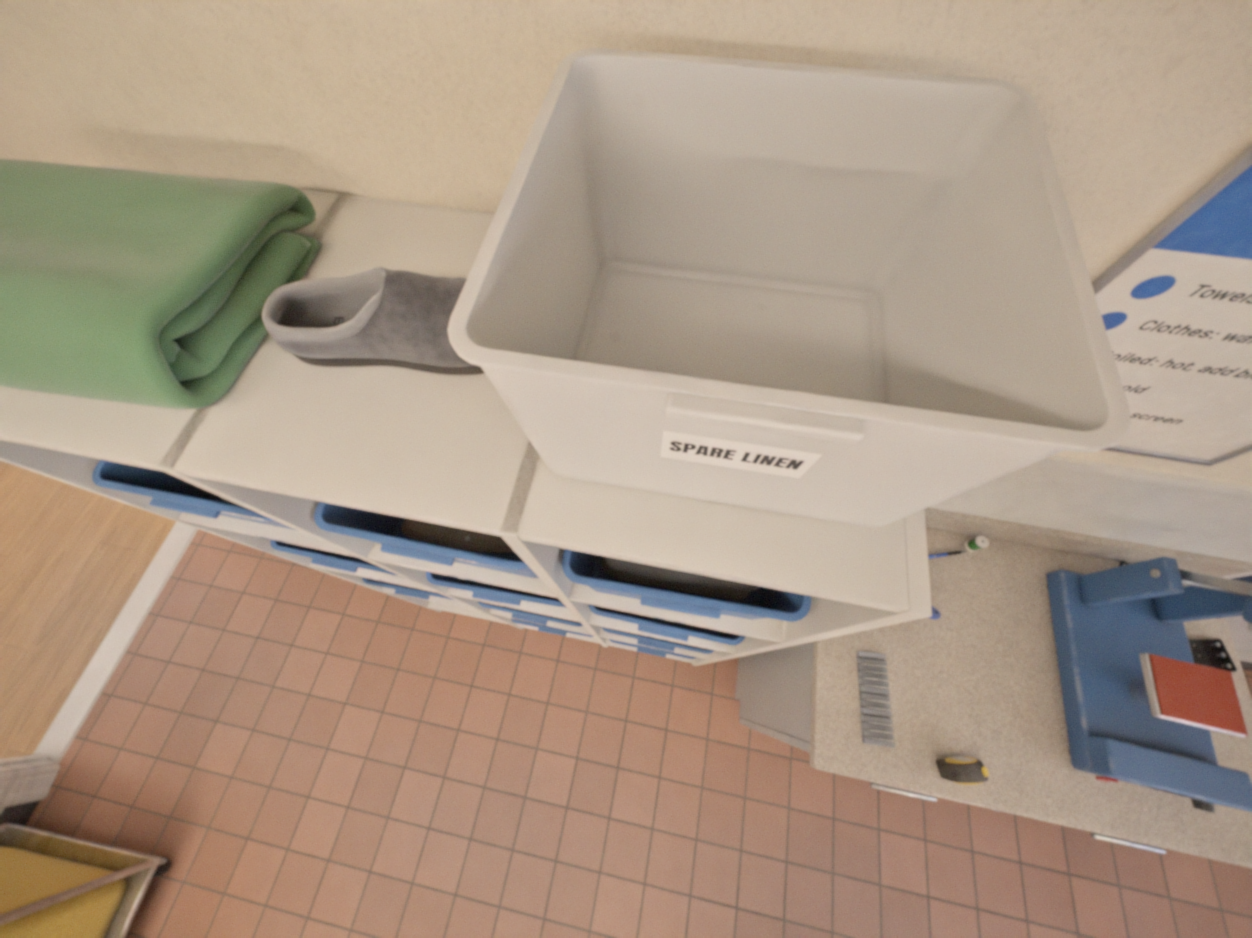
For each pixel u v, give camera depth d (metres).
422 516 0.425
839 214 0.447
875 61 0.386
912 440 0.257
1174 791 0.837
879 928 1.494
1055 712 0.982
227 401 0.480
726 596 0.703
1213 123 0.379
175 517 0.806
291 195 0.523
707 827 1.609
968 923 1.495
